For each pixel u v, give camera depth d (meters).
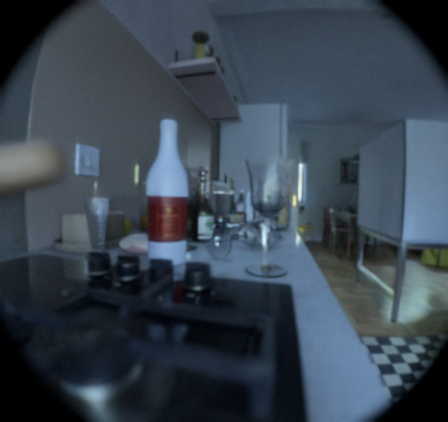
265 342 0.175
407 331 1.569
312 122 5.137
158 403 0.119
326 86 3.384
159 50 0.998
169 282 0.227
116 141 0.760
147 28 0.883
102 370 0.117
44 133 0.495
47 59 0.468
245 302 0.267
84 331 0.190
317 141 5.335
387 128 4.947
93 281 0.311
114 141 0.750
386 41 2.137
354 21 1.931
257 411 0.107
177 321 0.220
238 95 3.014
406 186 1.660
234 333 0.203
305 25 2.094
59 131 0.537
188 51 1.328
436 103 3.403
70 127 0.570
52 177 0.099
